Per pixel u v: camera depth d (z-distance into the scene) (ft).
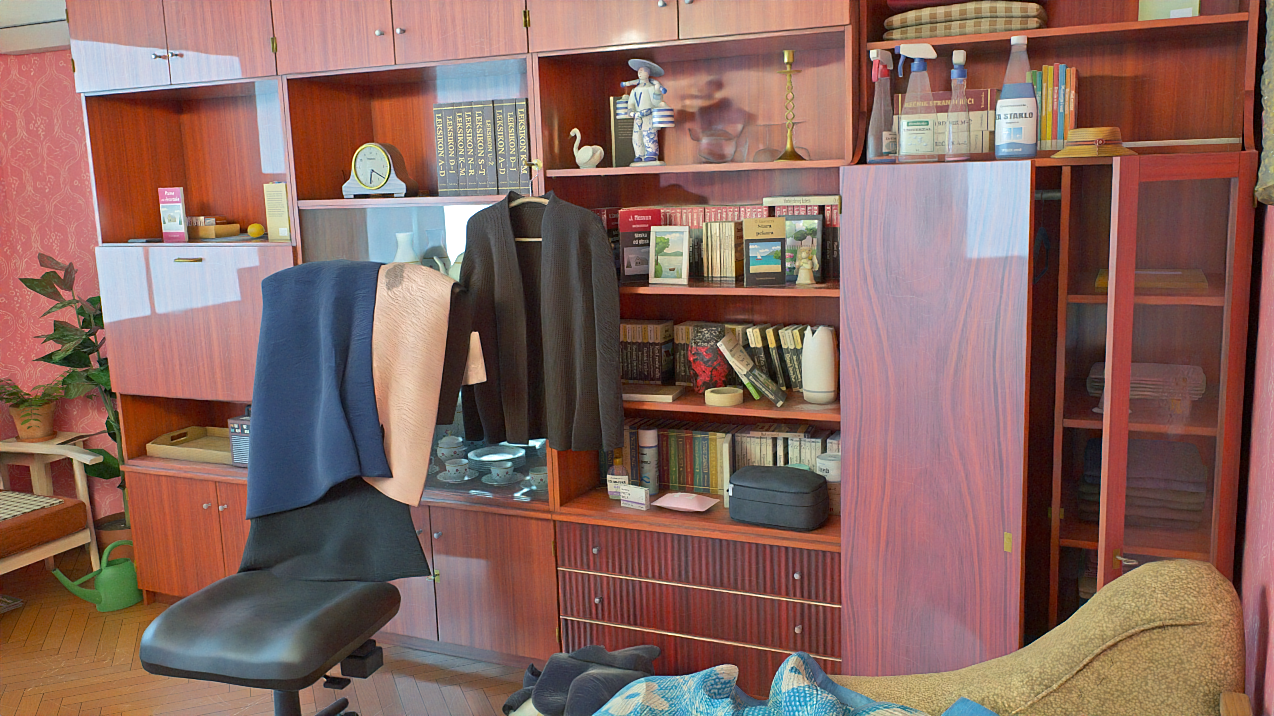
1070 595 9.572
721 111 10.586
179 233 12.620
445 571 11.240
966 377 7.788
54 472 15.718
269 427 9.745
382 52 10.442
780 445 10.443
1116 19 9.045
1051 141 8.716
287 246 11.330
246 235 12.779
